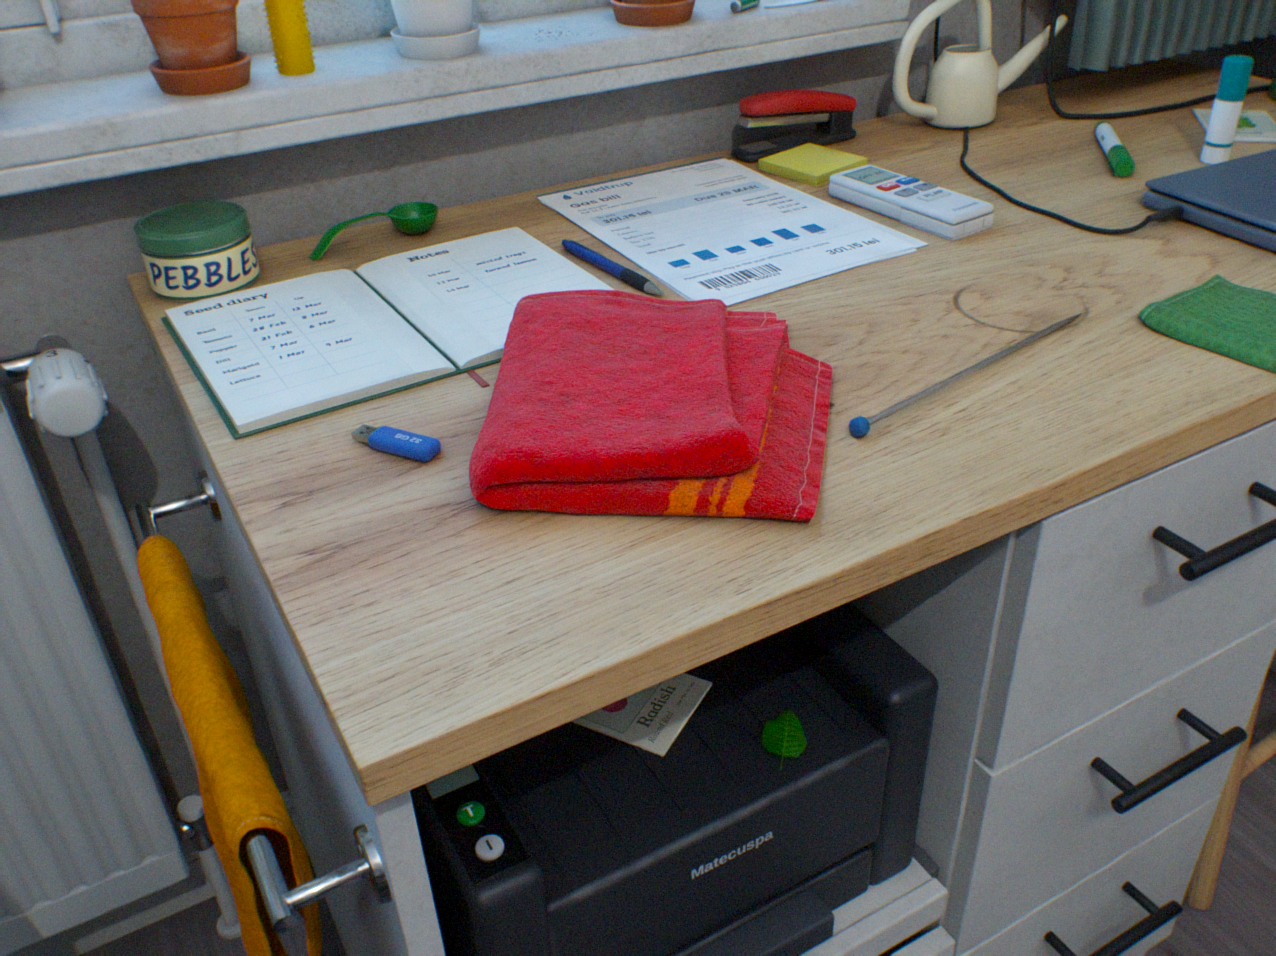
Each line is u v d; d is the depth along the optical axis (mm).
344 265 923
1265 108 1227
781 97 1108
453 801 652
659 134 1137
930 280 860
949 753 788
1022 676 714
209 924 1259
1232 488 740
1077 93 1304
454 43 944
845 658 750
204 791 661
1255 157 1009
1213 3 1225
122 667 1110
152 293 886
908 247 913
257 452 674
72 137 820
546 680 499
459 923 654
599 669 505
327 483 642
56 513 1005
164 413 1012
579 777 710
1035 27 1328
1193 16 1221
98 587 1058
